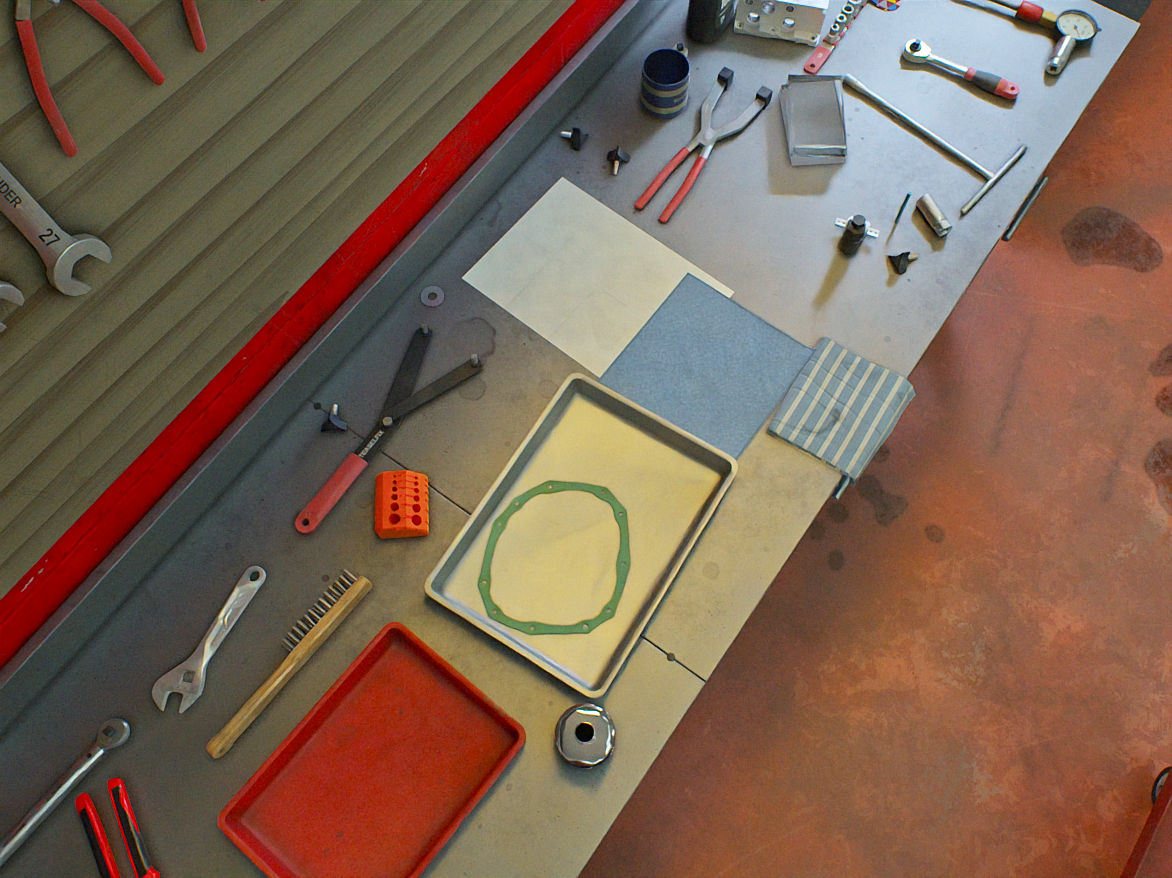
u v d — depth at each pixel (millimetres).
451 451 1340
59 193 830
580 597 1259
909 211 1487
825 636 2097
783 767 1995
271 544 1291
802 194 1500
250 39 914
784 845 1939
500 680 1222
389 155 1211
